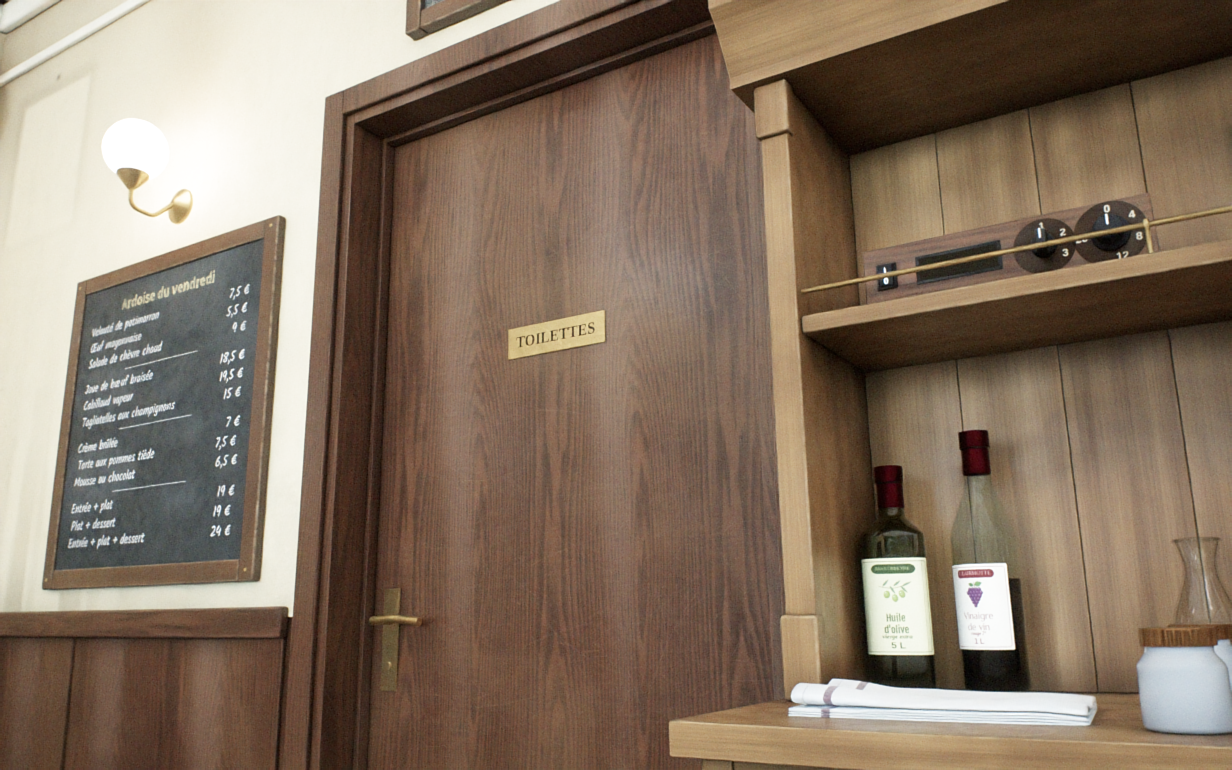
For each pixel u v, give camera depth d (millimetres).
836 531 1137
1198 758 647
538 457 1765
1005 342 1174
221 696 1938
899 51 1136
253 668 1904
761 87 1200
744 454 1546
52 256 2645
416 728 1796
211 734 1933
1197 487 1082
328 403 1922
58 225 2660
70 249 2599
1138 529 1106
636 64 1816
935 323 1094
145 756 2031
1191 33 1102
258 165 2212
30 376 2586
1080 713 782
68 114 2754
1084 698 891
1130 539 1108
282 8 2280
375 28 2079
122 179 2228
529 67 1854
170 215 2344
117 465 2257
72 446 2378
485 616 1760
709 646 1516
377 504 1950
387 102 2011
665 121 1755
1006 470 1194
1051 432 1175
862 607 1178
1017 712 810
